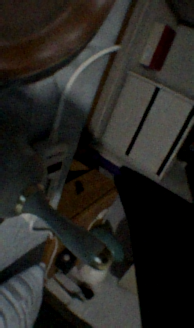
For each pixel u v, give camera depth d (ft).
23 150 0.484
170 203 0.216
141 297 0.197
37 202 0.470
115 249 2.877
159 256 0.203
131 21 3.682
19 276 1.004
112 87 4.224
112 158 4.780
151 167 4.615
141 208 0.268
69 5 0.490
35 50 0.469
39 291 1.029
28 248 1.228
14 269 1.220
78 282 2.849
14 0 0.370
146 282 0.200
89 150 5.496
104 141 5.079
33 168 0.479
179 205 0.205
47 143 0.747
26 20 0.425
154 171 4.601
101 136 5.101
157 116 4.230
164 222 0.213
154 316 0.174
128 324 2.505
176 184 4.851
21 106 0.605
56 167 0.836
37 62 0.465
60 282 2.750
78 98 0.825
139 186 0.267
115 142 4.927
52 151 0.752
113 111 4.732
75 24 0.513
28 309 0.932
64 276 2.855
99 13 0.518
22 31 0.436
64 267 2.242
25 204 0.467
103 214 2.794
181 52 5.137
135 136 5.949
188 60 5.108
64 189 2.494
